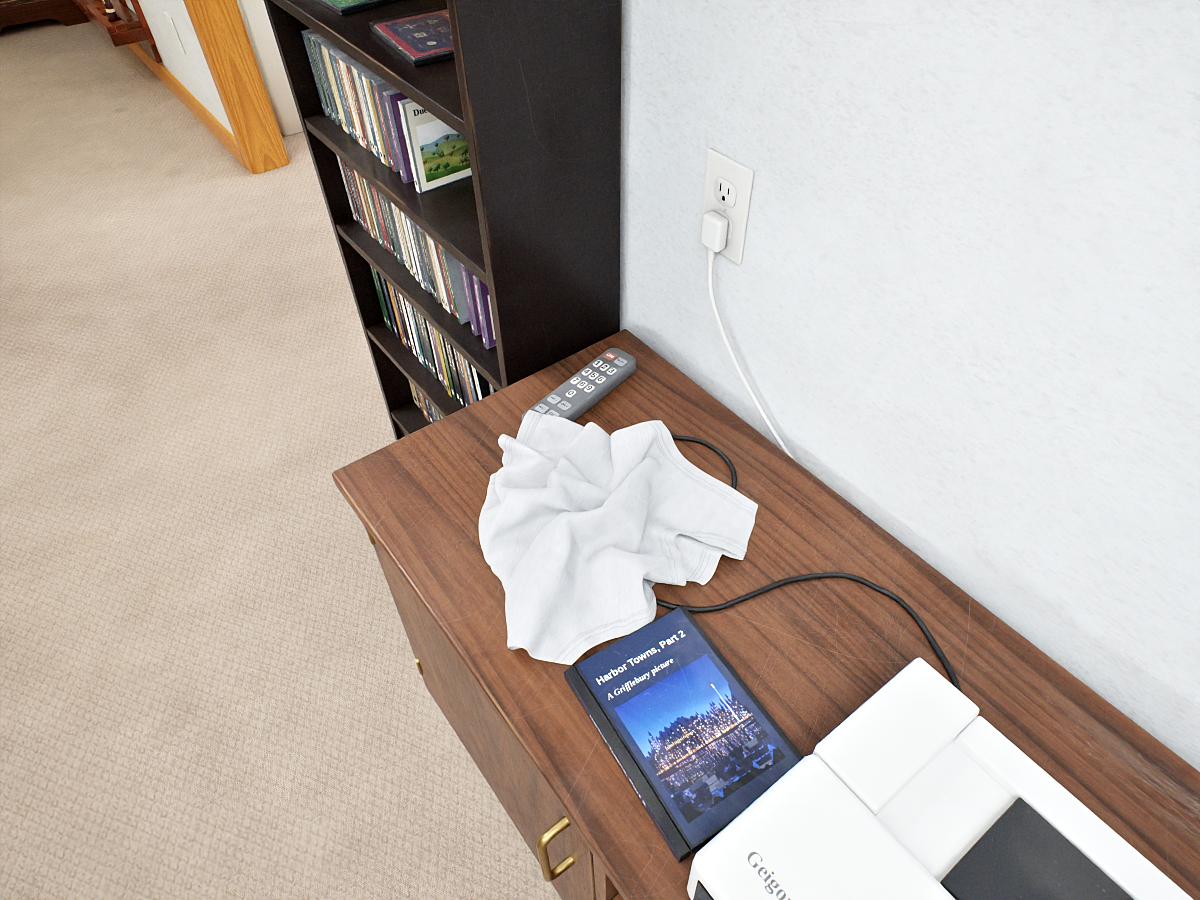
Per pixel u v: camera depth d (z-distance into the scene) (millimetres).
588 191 976
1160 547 659
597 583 819
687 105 868
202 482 1765
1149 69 517
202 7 2377
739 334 975
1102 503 682
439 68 941
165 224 2518
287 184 2691
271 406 1933
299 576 1587
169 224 2518
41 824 1274
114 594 1566
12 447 1848
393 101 1060
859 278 782
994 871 562
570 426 964
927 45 624
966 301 697
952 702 638
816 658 767
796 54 724
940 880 571
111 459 1817
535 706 737
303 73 1251
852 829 573
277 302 2228
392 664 1450
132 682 1436
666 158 936
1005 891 554
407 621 1120
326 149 1341
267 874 1215
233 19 2441
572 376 1026
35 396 1967
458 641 784
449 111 861
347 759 1332
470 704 977
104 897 1200
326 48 1160
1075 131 567
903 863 558
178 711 1396
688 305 1034
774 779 674
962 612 800
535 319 1048
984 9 579
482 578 836
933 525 855
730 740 698
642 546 856
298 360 2052
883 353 801
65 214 2561
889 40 647
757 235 870
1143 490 648
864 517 885
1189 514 627
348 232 1408
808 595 816
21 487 1762
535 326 1056
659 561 811
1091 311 614
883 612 801
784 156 789
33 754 1351
